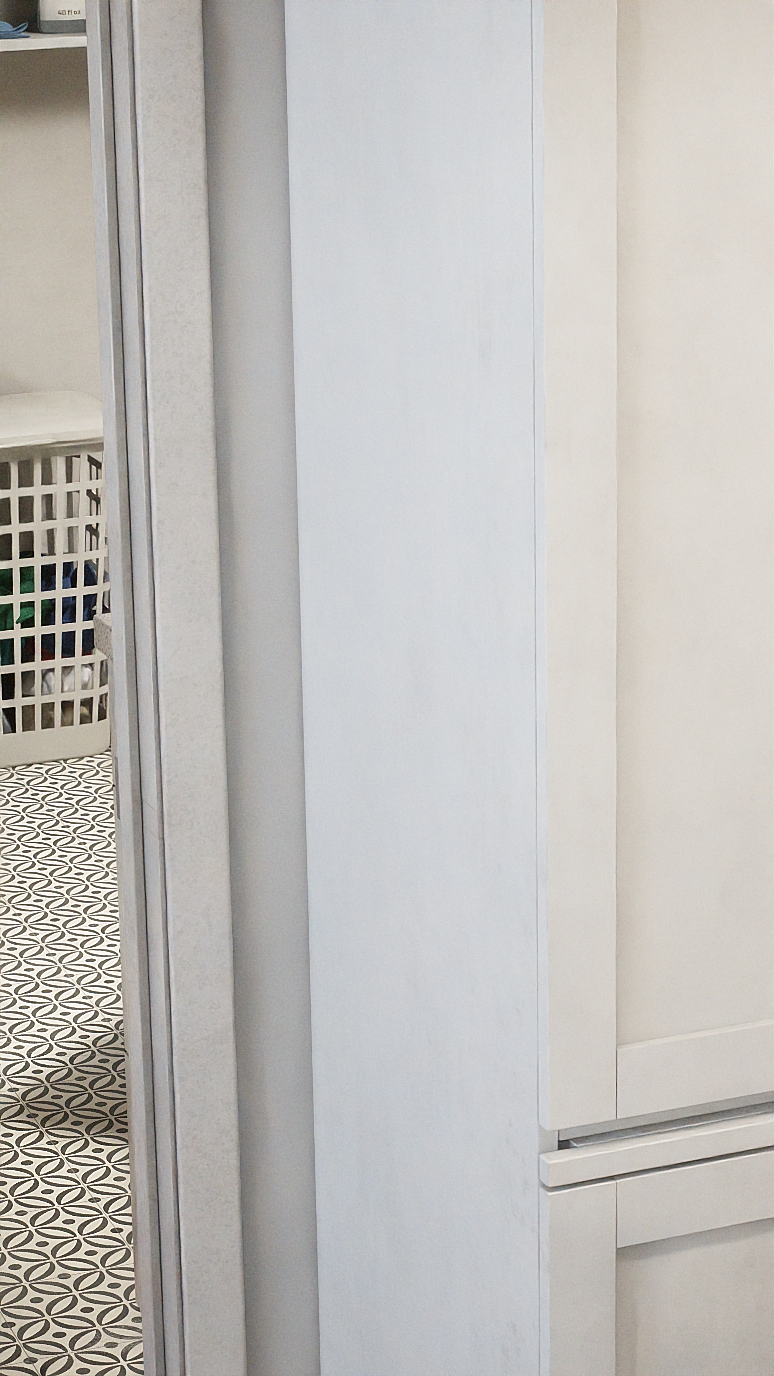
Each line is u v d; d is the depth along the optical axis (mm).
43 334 6298
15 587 5992
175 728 2862
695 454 2402
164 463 2796
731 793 2487
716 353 2388
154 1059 2988
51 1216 4266
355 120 2616
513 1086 2549
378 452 2656
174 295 2759
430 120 2472
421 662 2623
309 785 2913
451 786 2595
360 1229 2929
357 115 2610
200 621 2841
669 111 2325
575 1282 2538
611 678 2415
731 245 2370
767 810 2503
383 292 2604
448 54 2424
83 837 5713
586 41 2280
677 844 2481
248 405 2821
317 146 2703
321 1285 3052
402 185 2539
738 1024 2543
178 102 2716
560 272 2317
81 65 6192
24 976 5085
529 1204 2547
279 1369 3076
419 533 2594
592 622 2397
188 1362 3030
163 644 2839
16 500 5942
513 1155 2566
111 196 2773
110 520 2872
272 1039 2985
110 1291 4059
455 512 2519
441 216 2474
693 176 2345
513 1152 2565
